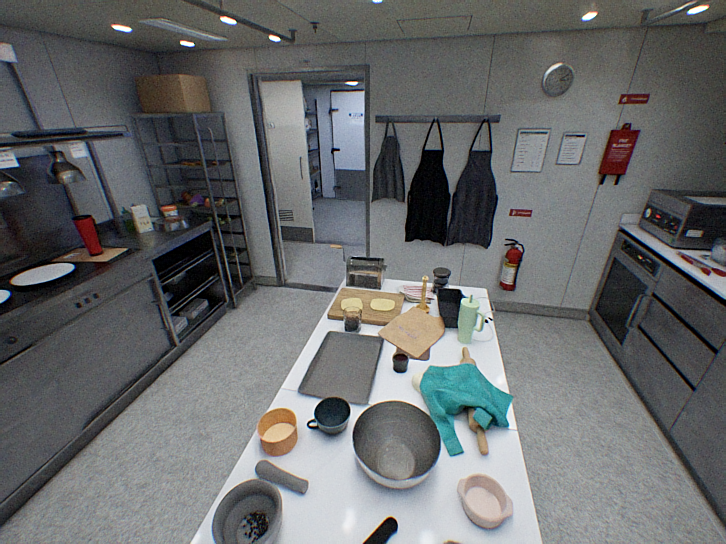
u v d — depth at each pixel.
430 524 0.787
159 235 2.398
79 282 1.759
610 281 2.690
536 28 2.045
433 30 2.055
